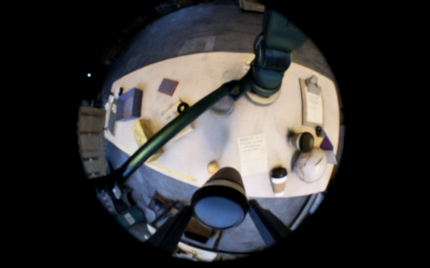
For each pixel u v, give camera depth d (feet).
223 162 1.256
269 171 1.098
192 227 3.127
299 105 1.018
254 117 1.186
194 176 1.346
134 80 1.851
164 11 6.367
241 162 1.195
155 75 1.640
